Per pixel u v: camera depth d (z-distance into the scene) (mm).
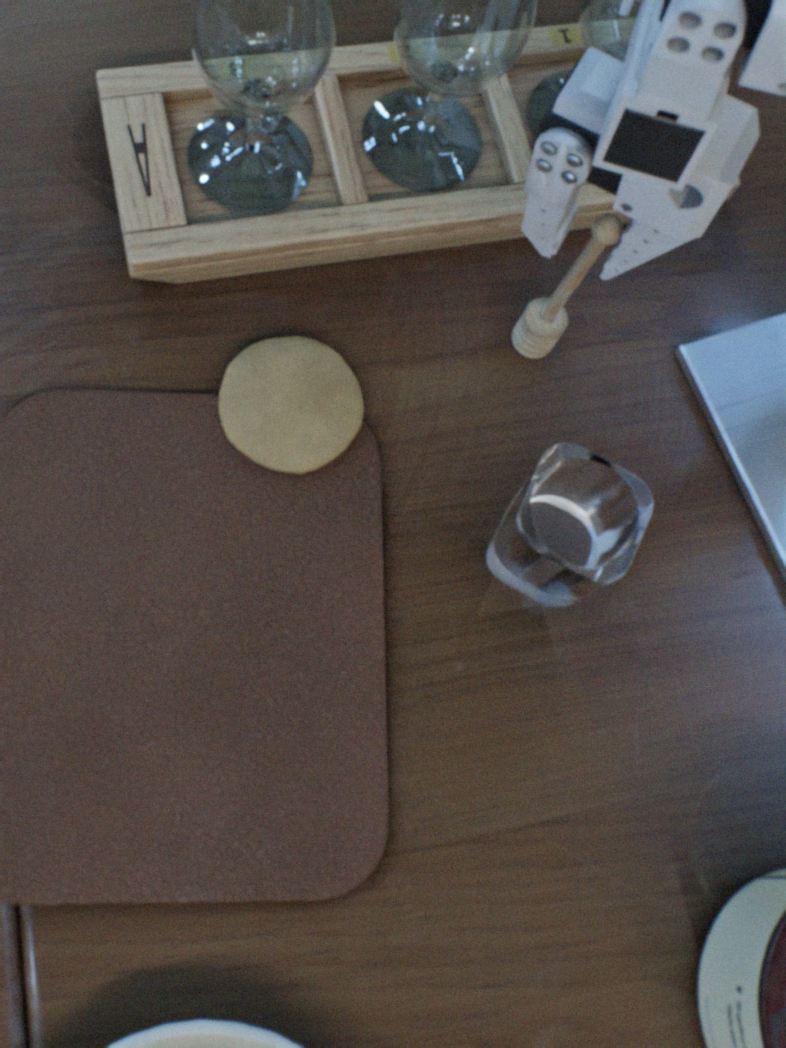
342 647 483
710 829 480
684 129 353
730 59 333
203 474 503
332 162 546
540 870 465
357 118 568
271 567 492
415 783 471
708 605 515
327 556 497
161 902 439
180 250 517
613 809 478
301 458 506
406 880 457
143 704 465
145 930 439
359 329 543
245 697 471
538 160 416
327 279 551
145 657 472
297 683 475
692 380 550
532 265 568
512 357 548
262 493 503
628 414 545
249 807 456
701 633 510
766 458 535
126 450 503
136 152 533
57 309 528
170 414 511
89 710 461
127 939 437
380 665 482
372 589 494
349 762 467
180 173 544
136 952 436
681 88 343
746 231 592
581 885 465
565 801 476
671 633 508
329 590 491
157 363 524
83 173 555
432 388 537
